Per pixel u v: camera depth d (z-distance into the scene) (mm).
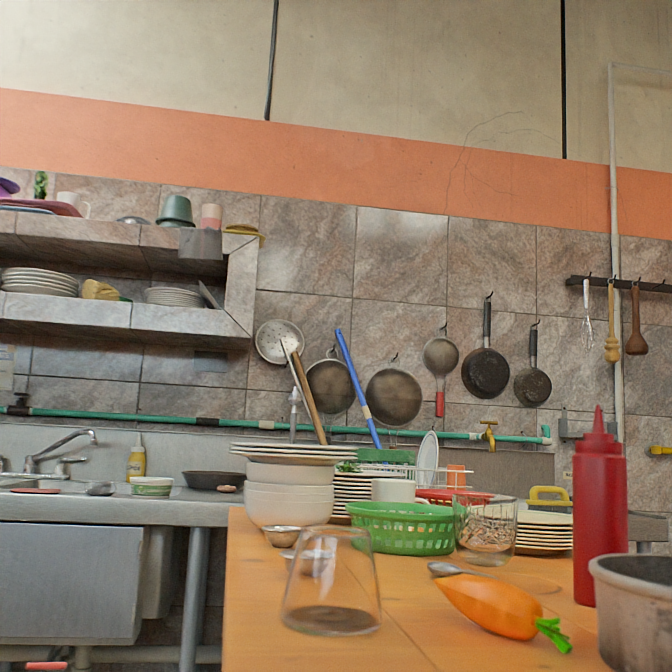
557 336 2416
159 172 2281
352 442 2195
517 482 2282
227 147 2336
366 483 1210
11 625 1424
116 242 1910
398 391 2195
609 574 451
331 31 2537
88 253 2031
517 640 521
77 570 1464
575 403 2385
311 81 2489
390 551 913
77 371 2120
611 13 2768
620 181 2579
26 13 2350
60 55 2345
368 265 2341
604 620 461
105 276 2184
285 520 1018
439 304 2361
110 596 1466
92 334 2024
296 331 2238
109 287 1938
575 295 2456
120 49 2385
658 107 2728
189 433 2112
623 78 2723
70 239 1896
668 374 2466
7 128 2219
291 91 2468
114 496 1560
